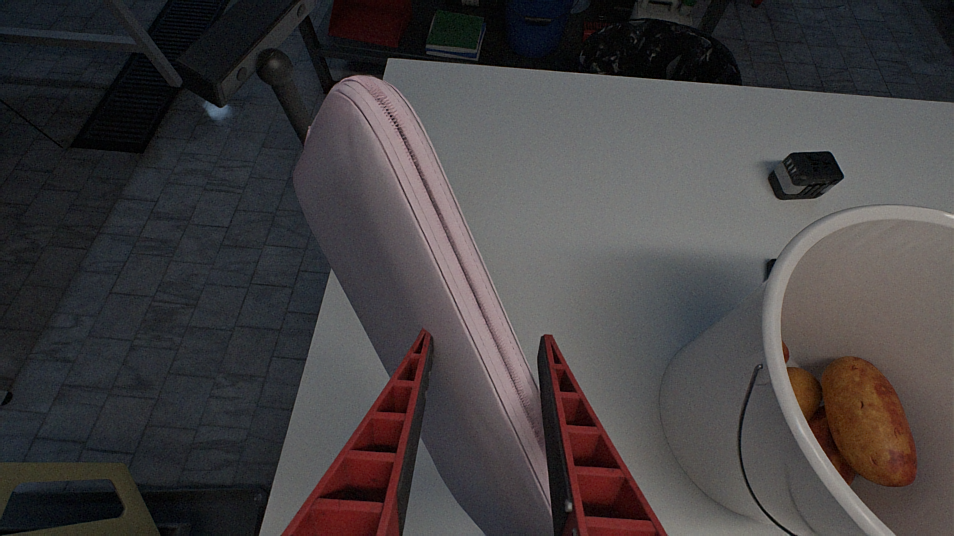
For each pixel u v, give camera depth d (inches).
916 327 15.96
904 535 14.36
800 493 11.61
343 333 21.47
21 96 69.50
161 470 46.08
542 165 26.49
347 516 4.37
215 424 48.25
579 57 44.41
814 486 10.88
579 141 27.43
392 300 8.10
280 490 18.34
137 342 52.16
